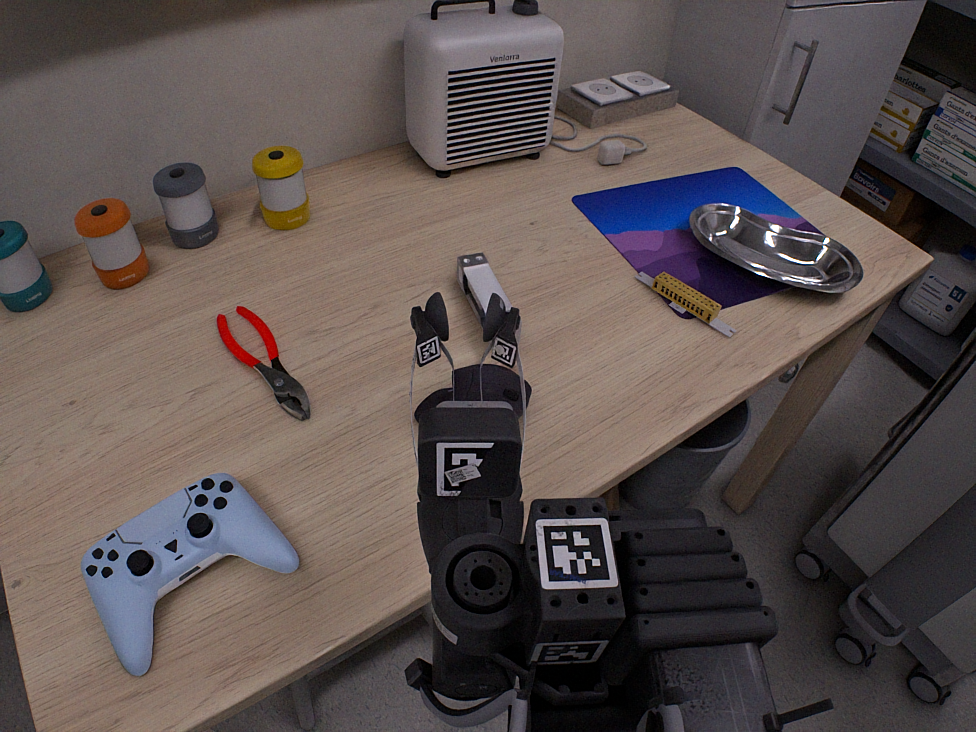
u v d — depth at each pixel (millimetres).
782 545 1377
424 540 359
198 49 743
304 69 847
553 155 1020
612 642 260
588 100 1098
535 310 756
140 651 438
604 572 238
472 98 859
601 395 670
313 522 548
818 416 1649
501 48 826
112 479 561
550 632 234
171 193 736
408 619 1069
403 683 1137
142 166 796
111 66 691
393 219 869
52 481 553
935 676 1073
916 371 1794
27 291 690
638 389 679
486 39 811
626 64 1208
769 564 1344
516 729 246
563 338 726
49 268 765
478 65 827
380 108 961
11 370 642
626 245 855
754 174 1027
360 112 945
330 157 967
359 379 666
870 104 1406
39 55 632
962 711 1113
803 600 1286
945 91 1563
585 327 741
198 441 598
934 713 1113
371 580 515
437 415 320
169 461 580
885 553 988
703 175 1005
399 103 975
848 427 1628
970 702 1125
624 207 920
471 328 728
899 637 1001
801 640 1224
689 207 934
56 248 790
